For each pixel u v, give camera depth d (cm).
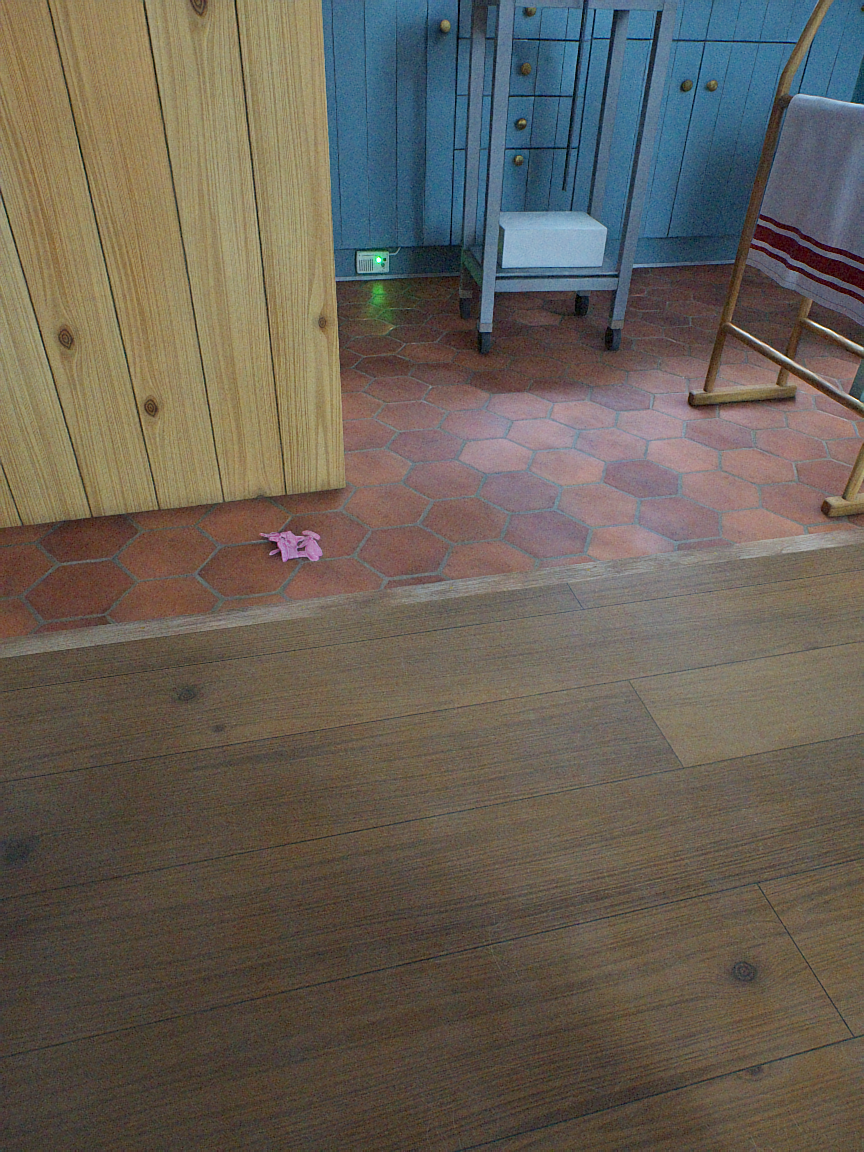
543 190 267.6
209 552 138.7
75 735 103.7
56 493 140.2
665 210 282.0
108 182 114.5
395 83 238.4
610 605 129.1
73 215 115.8
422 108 244.1
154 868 88.2
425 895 86.4
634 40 247.2
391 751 102.8
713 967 80.6
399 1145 67.4
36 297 120.8
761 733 107.0
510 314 249.7
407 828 93.3
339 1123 68.6
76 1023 74.8
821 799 98.2
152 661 115.6
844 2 255.3
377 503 153.6
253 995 77.2
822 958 81.7
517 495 157.4
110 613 124.3
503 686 113.2
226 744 103.1
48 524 144.7
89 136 110.7
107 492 142.8
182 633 120.8
